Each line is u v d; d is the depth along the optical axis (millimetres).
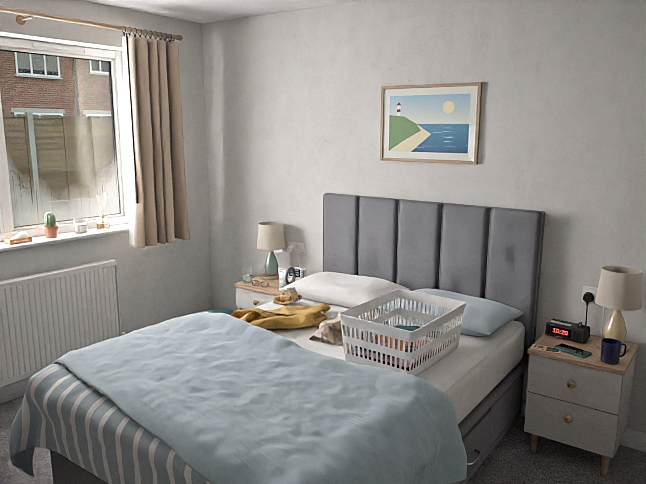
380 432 1778
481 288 3184
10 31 3166
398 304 3011
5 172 3375
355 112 3585
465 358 2525
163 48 3775
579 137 2847
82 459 2107
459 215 3189
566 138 2883
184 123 4217
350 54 3542
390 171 3503
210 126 4356
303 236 3985
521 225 2991
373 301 2637
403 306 2980
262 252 4239
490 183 3148
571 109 2849
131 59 3595
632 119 2699
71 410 2071
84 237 3642
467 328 2739
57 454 2315
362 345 2385
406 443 1797
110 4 3599
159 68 3782
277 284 3844
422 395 2018
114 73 3897
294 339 2743
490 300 3014
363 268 3609
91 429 1998
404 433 1821
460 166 3234
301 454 1632
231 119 4217
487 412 2672
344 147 3673
